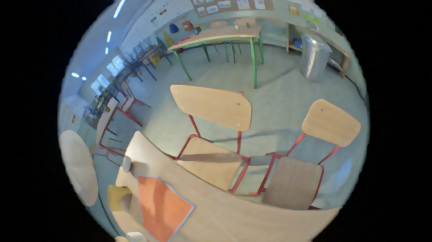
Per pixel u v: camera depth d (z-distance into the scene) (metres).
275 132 0.855
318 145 0.606
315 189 0.237
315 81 0.912
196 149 0.590
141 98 2.051
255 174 0.727
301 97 0.926
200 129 1.111
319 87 0.880
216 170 0.496
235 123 0.341
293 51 1.491
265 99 1.069
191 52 2.640
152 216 0.195
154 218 0.187
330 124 0.172
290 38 1.260
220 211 0.190
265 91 1.125
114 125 2.055
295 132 0.778
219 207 0.198
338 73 0.780
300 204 0.236
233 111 0.306
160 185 0.264
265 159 0.766
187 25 1.942
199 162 0.543
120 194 0.204
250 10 1.118
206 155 0.555
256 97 1.118
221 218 0.177
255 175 0.723
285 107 0.942
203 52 2.331
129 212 0.202
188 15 1.682
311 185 0.266
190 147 0.608
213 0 1.091
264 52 1.639
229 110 0.312
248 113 0.279
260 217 0.150
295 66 1.218
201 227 0.167
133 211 0.208
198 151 0.580
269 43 1.726
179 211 0.206
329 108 0.154
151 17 1.716
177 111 1.366
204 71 1.719
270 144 0.817
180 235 0.148
